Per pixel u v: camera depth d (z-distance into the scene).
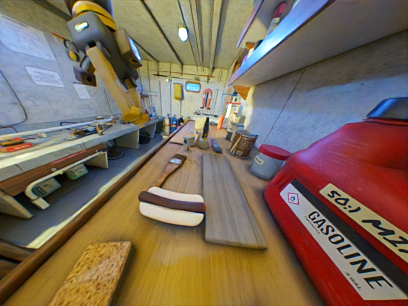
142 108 0.200
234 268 0.153
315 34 0.237
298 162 0.192
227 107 0.995
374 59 0.230
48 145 0.946
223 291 0.133
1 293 0.107
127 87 0.198
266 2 0.468
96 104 1.696
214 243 0.177
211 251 0.167
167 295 0.125
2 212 0.891
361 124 0.149
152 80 2.630
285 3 0.461
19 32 0.937
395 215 0.094
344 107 0.266
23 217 0.879
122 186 0.261
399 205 0.095
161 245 0.166
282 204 0.209
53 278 0.126
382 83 0.214
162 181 0.279
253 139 0.435
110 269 0.120
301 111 0.384
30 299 0.112
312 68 0.370
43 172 0.822
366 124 0.145
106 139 1.302
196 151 0.496
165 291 0.127
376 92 0.220
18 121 1.010
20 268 0.121
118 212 0.204
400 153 0.119
